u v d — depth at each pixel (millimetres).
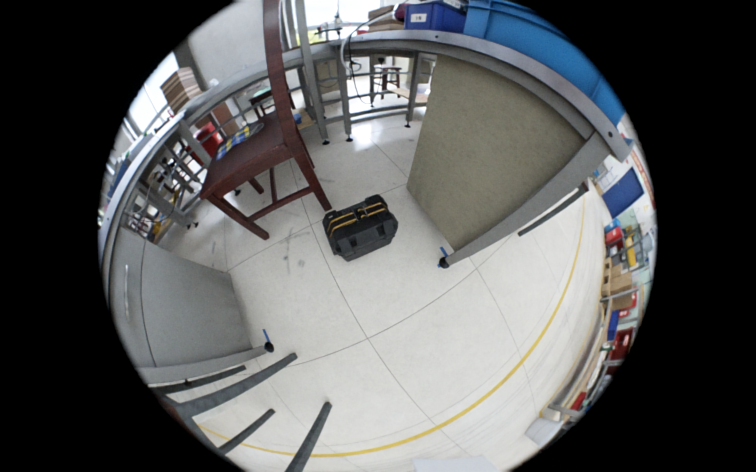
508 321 554
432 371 484
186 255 637
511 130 196
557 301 555
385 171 900
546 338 464
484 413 315
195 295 281
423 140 458
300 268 664
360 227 524
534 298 589
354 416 374
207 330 256
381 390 449
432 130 397
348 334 559
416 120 1205
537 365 392
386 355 524
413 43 178
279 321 560
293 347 516
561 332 449
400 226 756
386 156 959
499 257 696
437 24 97
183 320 178
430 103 332
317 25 774
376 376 481
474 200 400
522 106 140
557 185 141
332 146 1006
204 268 383
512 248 716
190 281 282
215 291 396
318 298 615
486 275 659
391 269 674
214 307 349
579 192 287
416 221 769
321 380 458
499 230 316
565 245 725
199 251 661
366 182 862
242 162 337
